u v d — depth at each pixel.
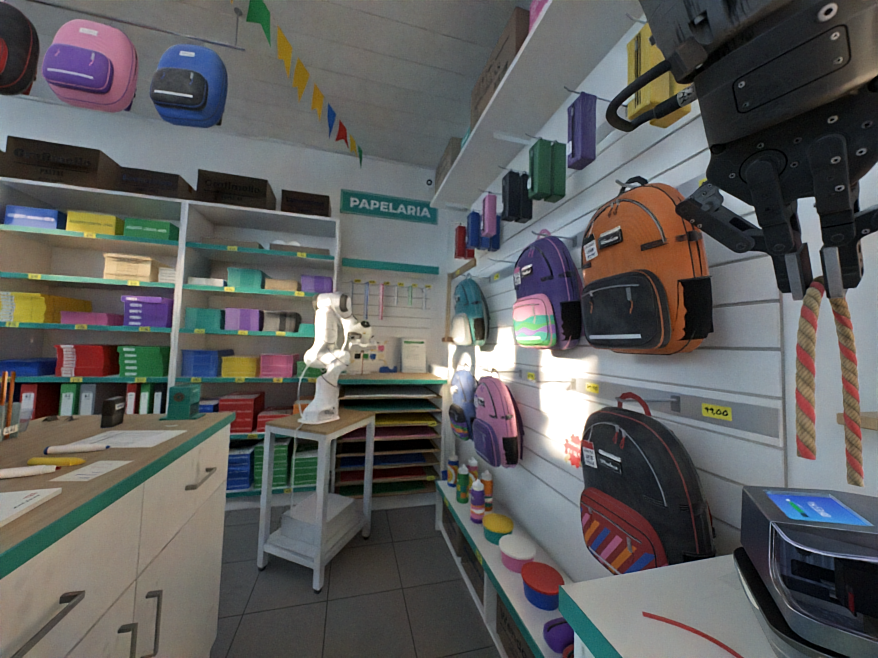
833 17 0.145
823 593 0.290
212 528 1.018
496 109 1.364
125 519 0.608
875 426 0.436
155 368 1.965
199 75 1.363
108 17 1.415
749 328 0.651
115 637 0.595
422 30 1.623
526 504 1.451
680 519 0.606
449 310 2.540
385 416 2.311
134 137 2.322
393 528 1.899
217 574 1.077
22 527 0.435
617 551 0.693
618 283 0.712
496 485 1.745
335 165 2.674
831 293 0.202
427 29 1.621
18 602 0.412
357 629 1.225
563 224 1.249
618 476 0.712
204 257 2.288
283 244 2.198
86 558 0.519
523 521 1.469
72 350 1.860
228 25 1.630
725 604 0.341
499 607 1.179
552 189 1.105
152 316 1.974
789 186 0.193
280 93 2.070
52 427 0.894
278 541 1.522
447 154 2.026
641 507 0.665
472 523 1.480
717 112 0.189
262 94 2.083
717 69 0.179
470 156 1.710
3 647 0.396
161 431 0.888
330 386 1.667
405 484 2.245
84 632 0.522
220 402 2.047
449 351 2.678
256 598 1.356
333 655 1.121
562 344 1.030
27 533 0.422
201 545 0.944
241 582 1.442
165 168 2.362
